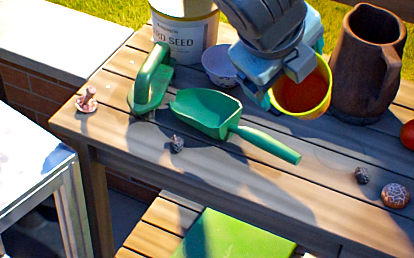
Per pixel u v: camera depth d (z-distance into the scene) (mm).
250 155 1058
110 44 1853
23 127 1143
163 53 1119
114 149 1061
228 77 1129
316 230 961
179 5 1169
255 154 1061
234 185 1008
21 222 1871
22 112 2020
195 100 1126
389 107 1163
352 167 1049
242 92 1175
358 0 1184
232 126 1054
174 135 1055
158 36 1203
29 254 1826
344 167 1048
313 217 969
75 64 1778
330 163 1053
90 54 1814
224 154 1057
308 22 648
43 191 1080
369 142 1094
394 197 979
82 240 1266
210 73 1139
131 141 1069
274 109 1136
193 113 1120
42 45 1835
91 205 1242
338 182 1024
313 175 1032
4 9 1958
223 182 1012
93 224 1285
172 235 1586
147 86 1069
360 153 1074
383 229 958
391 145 1091
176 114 1074
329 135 1102
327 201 993
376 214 979
